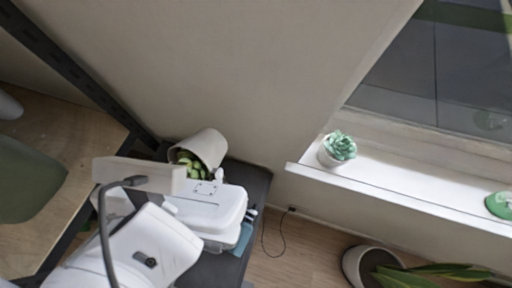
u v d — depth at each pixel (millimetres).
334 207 851
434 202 490
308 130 367
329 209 917
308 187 699
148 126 640
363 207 714
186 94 386
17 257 434
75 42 347
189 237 162
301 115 332
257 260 1268
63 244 464
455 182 510
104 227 130
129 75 388
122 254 152
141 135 609
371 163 527
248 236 515
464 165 496
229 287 499
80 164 518
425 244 958
